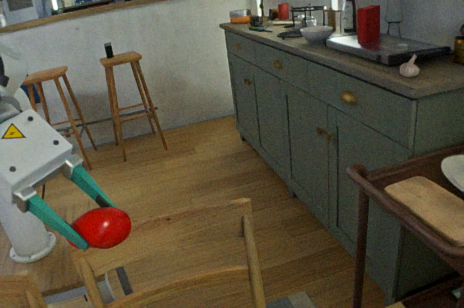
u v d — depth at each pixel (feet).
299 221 6.828
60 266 2.941
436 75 3.566
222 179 8.534
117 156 10.360
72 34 9.917
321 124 5.420
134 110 11.285
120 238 1.134
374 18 4.566
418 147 3.711
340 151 5.124
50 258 3.045
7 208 2.835
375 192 2.802
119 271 4.196
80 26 9.899
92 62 10.375
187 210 2.775
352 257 5.607
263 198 7.646
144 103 10.821
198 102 11.785
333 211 5.710
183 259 6.269
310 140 5.978
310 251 6.081
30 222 2.981
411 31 5.149
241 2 10.935
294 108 6.280
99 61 9.791
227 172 8.799
